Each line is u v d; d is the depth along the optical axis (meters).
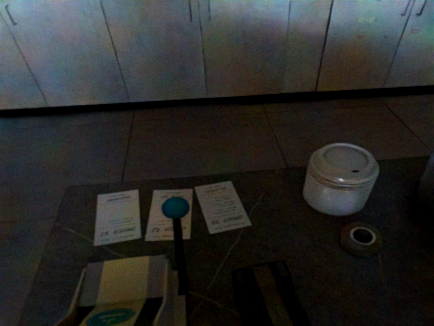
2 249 1.398
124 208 0.520
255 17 1.925
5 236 1.450
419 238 0.487
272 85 2.279
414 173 0.601
